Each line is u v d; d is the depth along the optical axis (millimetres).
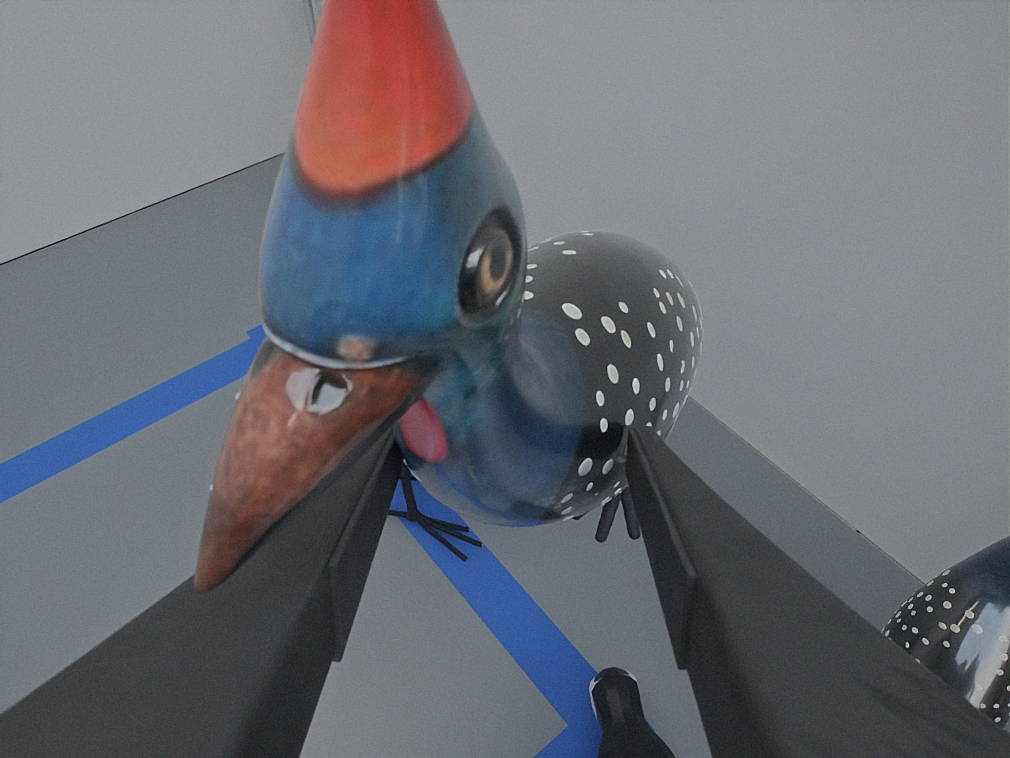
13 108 618
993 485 423
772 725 73
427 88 64
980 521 442
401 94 63
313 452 77
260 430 76
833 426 496
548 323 149
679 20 434
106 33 629
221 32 689
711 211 486
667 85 464
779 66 399
